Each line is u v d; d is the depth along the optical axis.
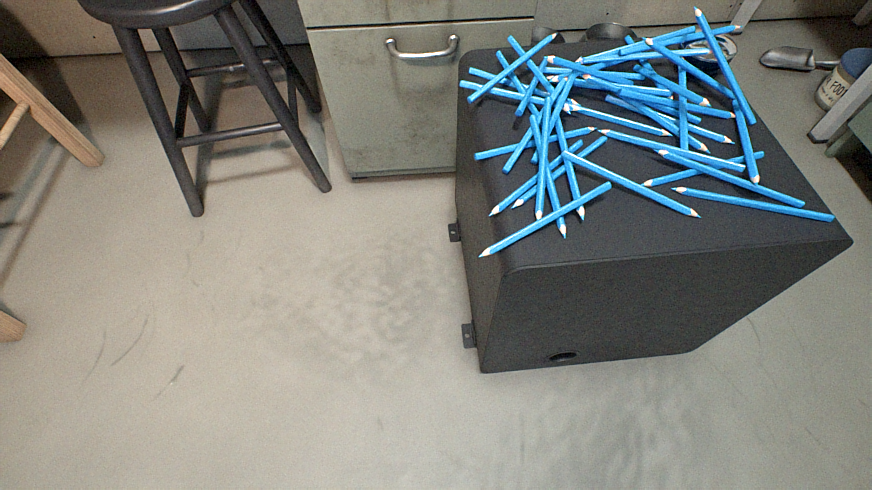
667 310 0.593
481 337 0.706
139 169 1.076
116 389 0.777
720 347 0.800
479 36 0.718
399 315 0.847
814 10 1.363
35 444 0.729
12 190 1.045
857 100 0.978
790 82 1.217
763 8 1.347
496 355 0.692
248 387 0.775
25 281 0.904
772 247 0.461
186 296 0.878
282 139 1.126
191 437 0.730
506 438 0.721
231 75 1.281
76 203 1.019
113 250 0.943
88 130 1.159
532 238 0.468
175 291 0.885
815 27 1.364
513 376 0.777
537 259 0.453
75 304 0.872
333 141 1.119
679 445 0.710
